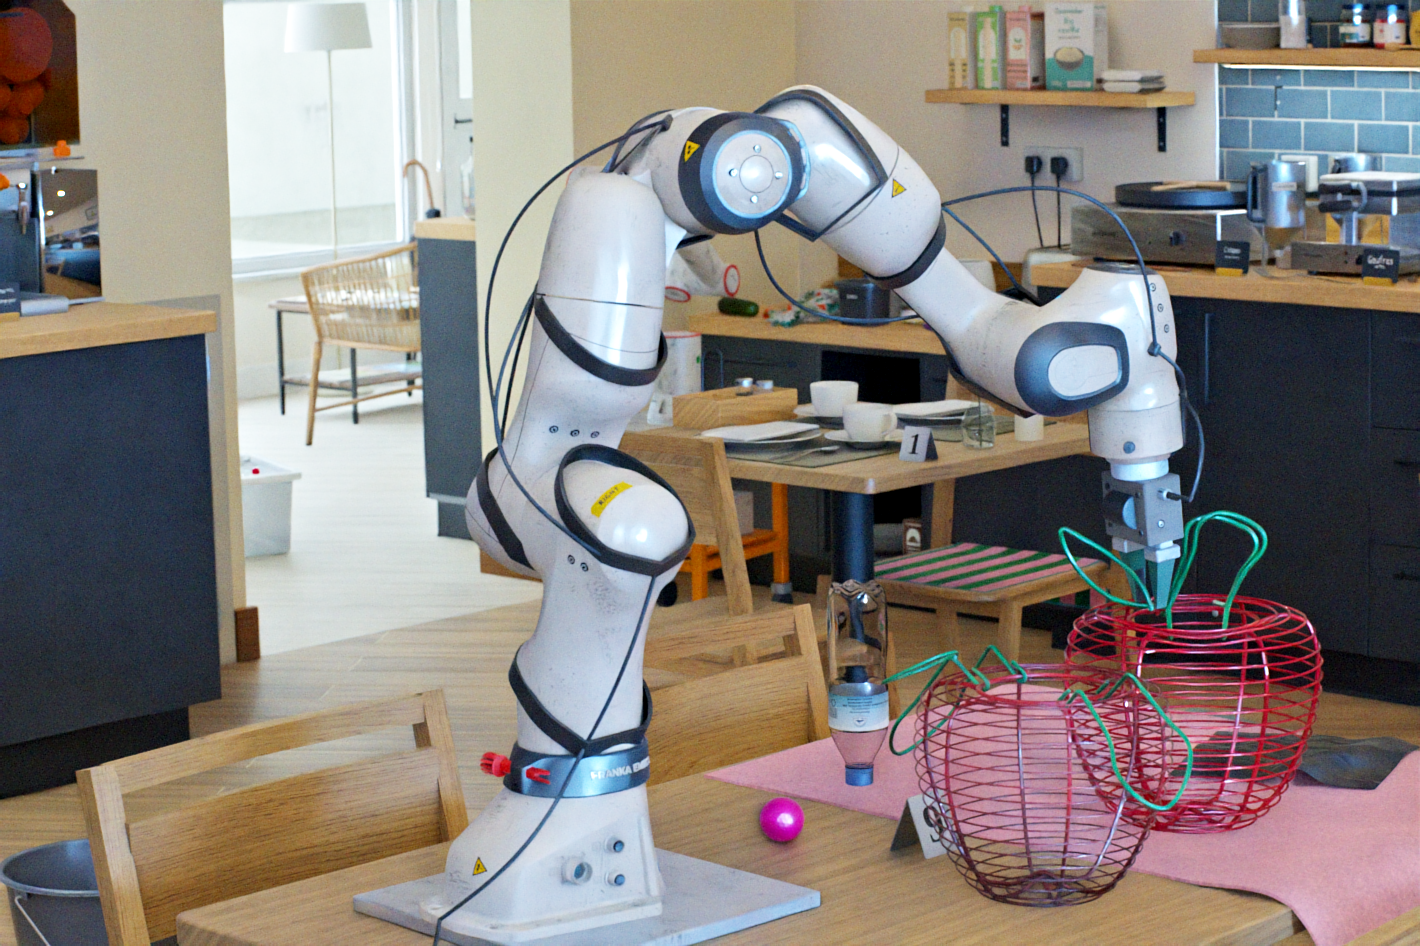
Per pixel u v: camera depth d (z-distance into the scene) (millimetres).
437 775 3339
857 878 2915
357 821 3278
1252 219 6978
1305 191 7031
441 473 9103
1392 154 7425
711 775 3291
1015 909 2805
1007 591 5767
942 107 8366
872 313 7895
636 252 2723
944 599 5826
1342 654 6901
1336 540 6816
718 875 2884
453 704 7020
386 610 8087
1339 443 6780
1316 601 6872
